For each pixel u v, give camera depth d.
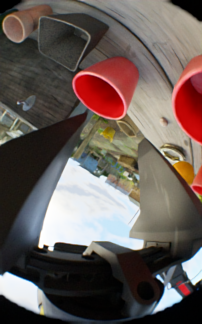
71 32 0.101
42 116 0.202
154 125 0.272
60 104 0.215
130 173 7.540
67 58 0.128
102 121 2.546
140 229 0.058
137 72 0.141
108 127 2.604
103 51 0.137
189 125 0.093
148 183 0.064
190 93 0.090
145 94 0.193
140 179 0.073
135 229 0.062
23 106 0.175
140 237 0.054
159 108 0.201
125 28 0.071
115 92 0.203
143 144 0.078
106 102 0.205
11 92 0.154
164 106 0.184
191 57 0.052
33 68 0.161
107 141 3.962
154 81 0.145
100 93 0.202
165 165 0.053
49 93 0.197
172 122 0.207
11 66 0.131
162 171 0.055
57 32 0.082
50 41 0.097
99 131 3.386
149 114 0.245
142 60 0.117
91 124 3.236
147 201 0.061
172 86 0.134
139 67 0.135
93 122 2.975
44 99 0.196
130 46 0.101
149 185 0.063
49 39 0.090
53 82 0.193
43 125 0.208
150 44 0.079
